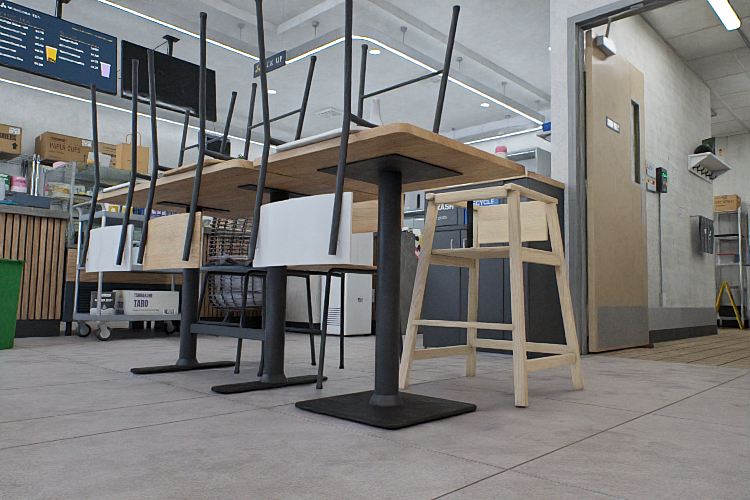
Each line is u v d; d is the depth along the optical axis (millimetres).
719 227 8083
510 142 7883
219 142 5228
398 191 1721
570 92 3620
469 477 1063
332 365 2722
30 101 6568
